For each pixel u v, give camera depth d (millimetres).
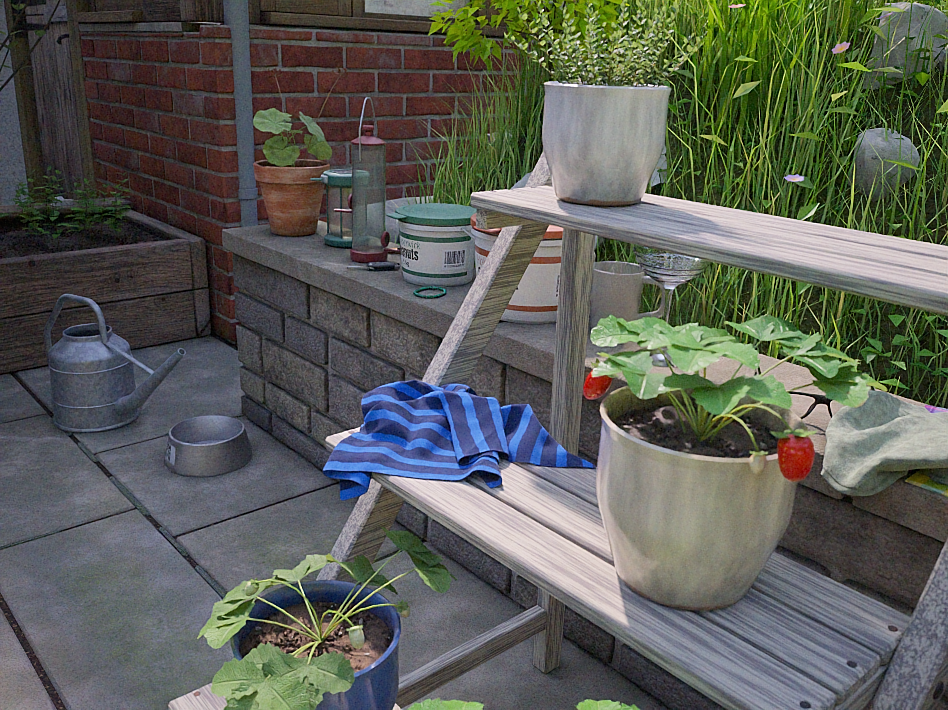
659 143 865
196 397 2286
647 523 602
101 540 1614
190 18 2496
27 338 2407
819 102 1569
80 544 1598
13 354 2394
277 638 784
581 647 1367
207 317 2749
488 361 1389
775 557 709
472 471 811
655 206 895
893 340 1228
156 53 2719
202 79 2508
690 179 1665
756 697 551
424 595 1485
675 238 749
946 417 997
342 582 834
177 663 1299
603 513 646
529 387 1331
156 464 1914
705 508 581
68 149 3750
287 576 829
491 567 1491
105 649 1323
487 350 1359
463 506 772
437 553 1611
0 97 3983
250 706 652
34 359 2435
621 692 1272
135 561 1552
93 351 2023
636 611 633
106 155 3240
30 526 1652
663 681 1229
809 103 1496
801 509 1008
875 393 1006
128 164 3085
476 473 834
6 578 1488
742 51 1575
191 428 1986
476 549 1523
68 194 3870
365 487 828
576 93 835
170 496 1780
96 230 2887
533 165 1959
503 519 753
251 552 1594
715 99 1647
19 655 1303
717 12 1560
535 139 1885
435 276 1564
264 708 645
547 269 1339
